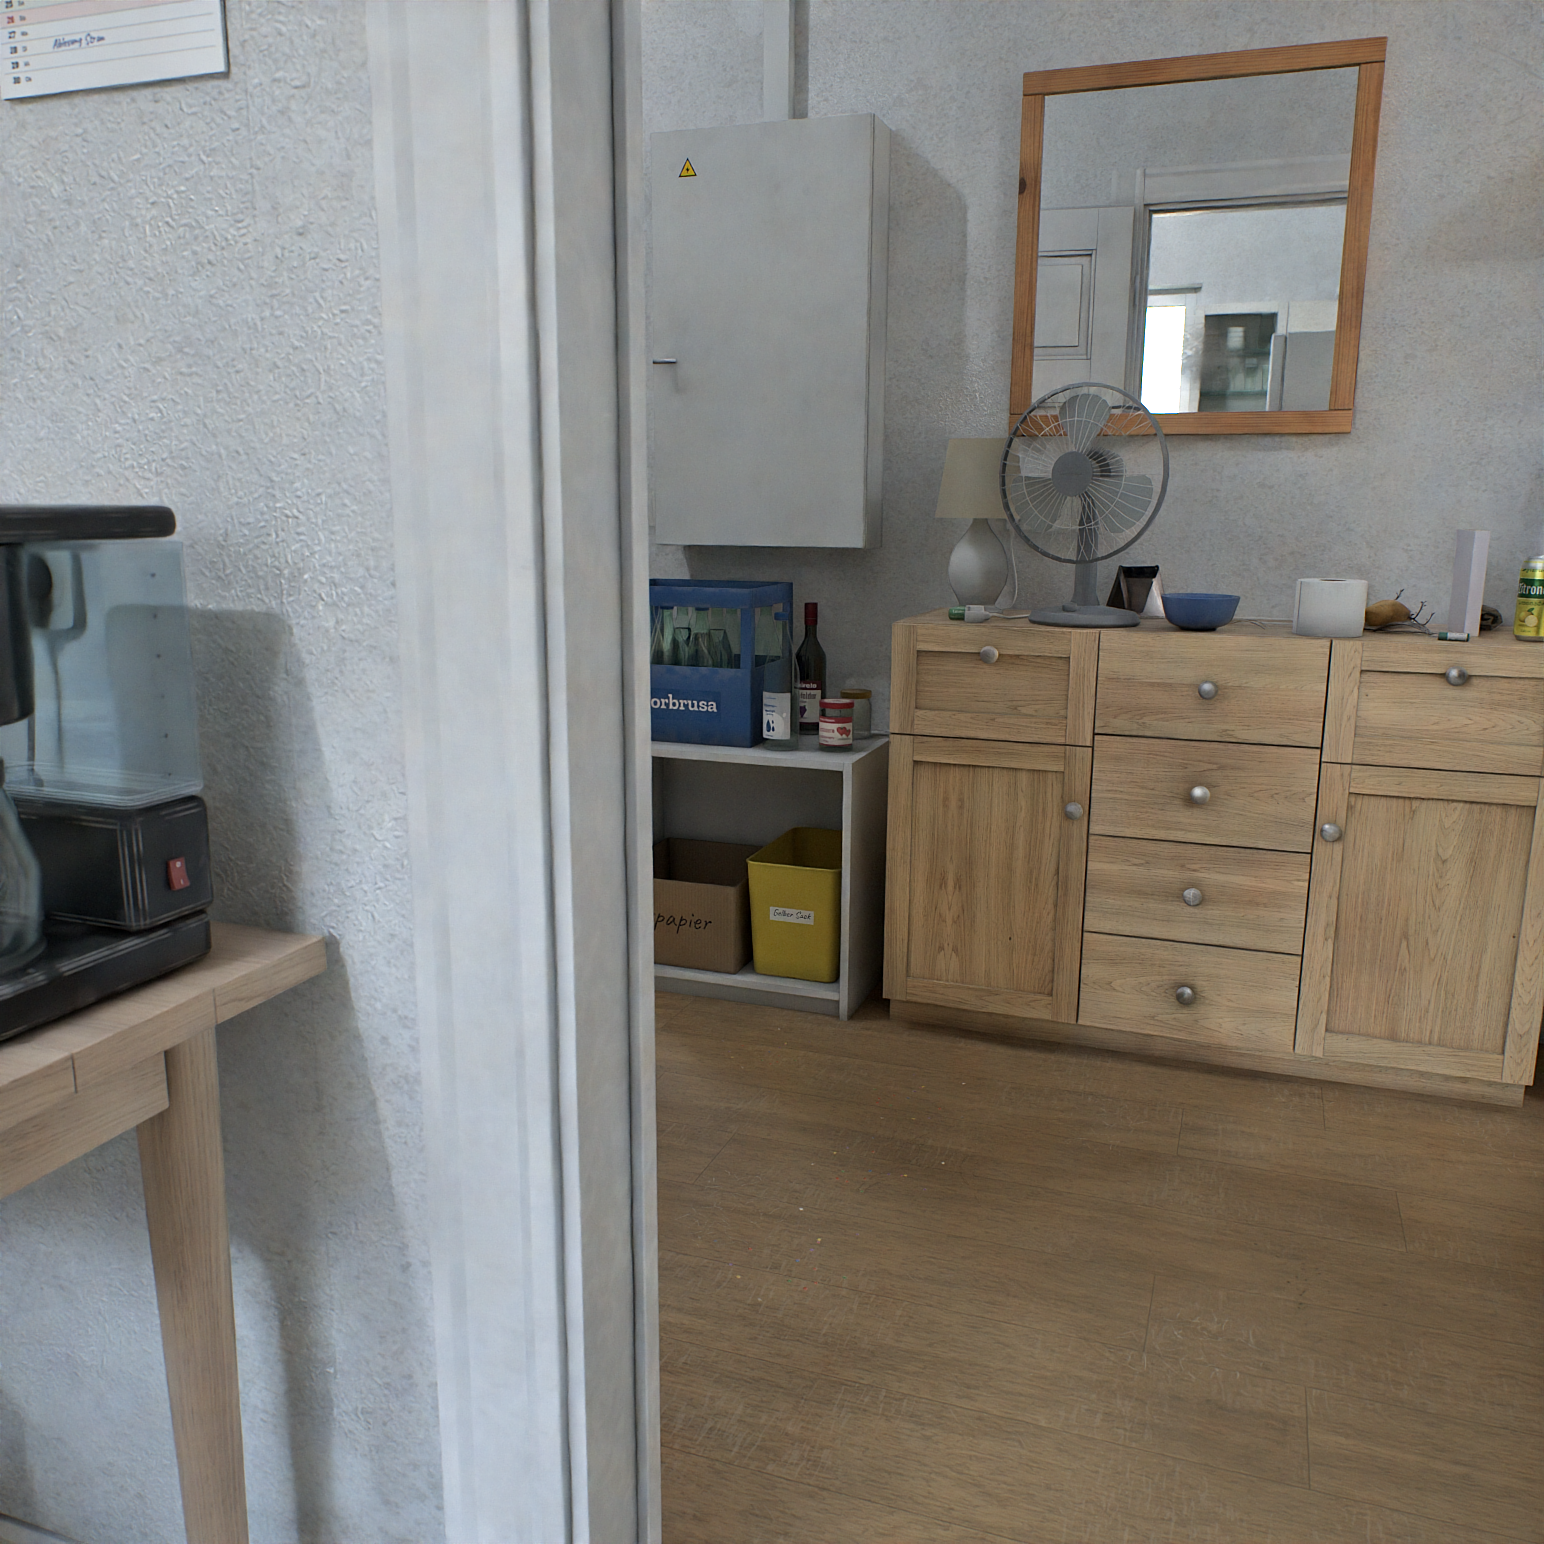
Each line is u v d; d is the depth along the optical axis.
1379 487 2.655
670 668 2.894
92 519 0.853
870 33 2.819
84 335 1.028
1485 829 2.322
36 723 1.124
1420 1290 1.876
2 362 1.061
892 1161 2.233
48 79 0.987
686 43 2.957
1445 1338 1.769
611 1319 1.097
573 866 0.973
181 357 1.001
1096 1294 1.862
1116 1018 2.606
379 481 0.962
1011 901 2.642
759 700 2.894
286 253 0.952
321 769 1.030
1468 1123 2.382
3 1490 1.342
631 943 1.067
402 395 0.920
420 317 0.909
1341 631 2.369
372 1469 1.158
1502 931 2.344
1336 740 2.370
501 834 0.972
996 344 2.854
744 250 2.850
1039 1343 1.753
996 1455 1.547
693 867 3.304
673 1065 2.605
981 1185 2.156
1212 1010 2.539
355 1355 1.138
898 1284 1.883
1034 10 2.702
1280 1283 1.891
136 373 1.018
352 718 1.011
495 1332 1.063
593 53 0.910
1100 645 2.479
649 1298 1.138
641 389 0.991
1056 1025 2.720
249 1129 1.130
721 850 3.268
